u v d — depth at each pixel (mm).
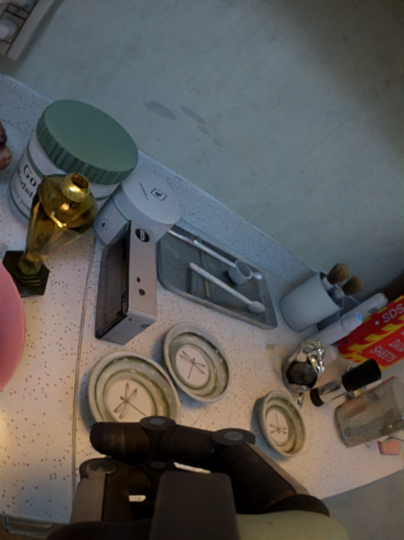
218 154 478
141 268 321
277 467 97
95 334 313
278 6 311
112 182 305
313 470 417
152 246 352
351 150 484
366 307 635
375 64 369
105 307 314
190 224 558
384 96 408
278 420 418
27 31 278
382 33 330
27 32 279
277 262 649
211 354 399
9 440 198
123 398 287
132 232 341
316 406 516
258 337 513
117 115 412
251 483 90
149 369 317
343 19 320
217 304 482
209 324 449
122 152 318
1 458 184
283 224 597
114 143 317
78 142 276
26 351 253
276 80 393
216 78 387
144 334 361
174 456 122
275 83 397
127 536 56
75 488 211
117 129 338
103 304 320
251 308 528
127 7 299
